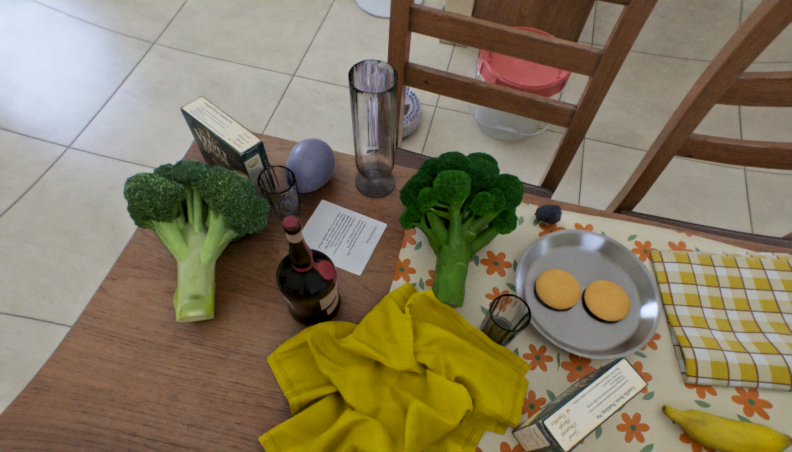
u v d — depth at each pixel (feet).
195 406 1.494
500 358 1.607
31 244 4.489
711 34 6.579
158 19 6.153
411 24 2.688
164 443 1.437
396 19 2.663
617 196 3.310
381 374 1.556
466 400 1.423
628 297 1.737
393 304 1.619
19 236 4.523
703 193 5.248
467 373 1.503
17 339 4.054
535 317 1.701
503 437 1.496
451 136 5.469
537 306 1.723
